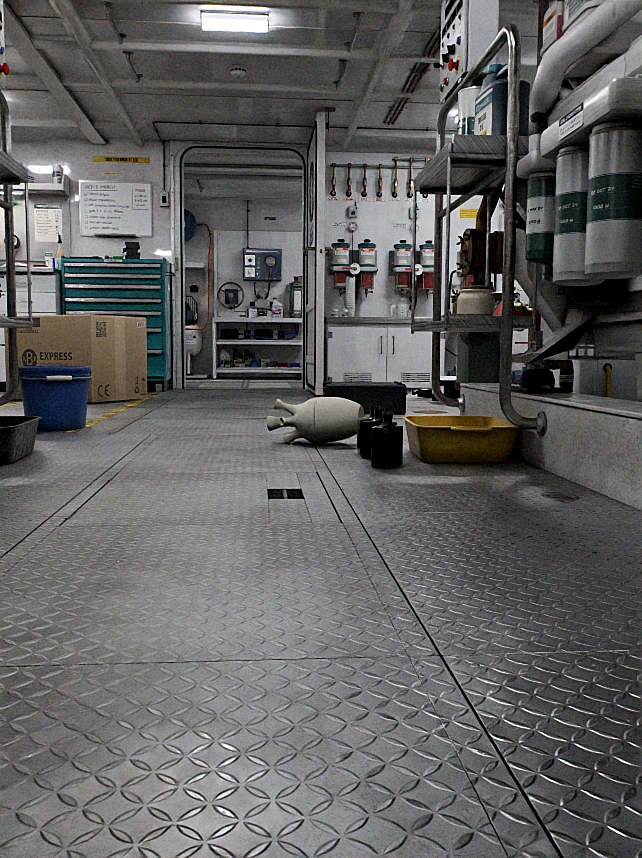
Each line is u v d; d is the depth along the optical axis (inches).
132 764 24.72
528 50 169.06
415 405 184.70
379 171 249.19
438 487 74.82
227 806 22.48
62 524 58.18
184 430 125.26
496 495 70.89
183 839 20.96
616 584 44.09
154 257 248.24
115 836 21.07
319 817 21.98
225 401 194.51
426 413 161.61
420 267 247.82
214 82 190.32
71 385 123.13
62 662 32.69
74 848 20.55
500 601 40.98
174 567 46.96
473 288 97.55
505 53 170.66
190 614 38.68
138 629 36.57
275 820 21.83
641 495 64.80
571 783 23.79
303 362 254.87
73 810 22.24
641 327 87.67
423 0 144.93
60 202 244.19
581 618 38.46
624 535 55.82
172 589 42.67
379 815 22.09
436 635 36.05
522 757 25.29
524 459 93.07
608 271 62.57
